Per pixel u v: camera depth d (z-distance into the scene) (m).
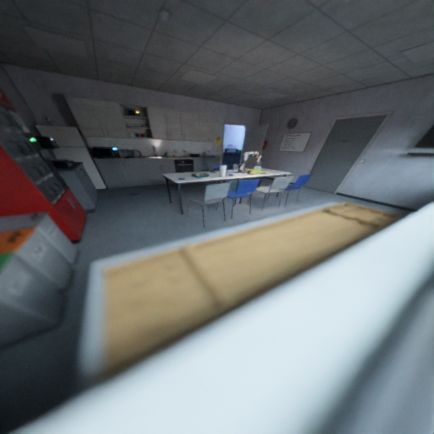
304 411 0.190
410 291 0.358
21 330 0.872
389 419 0.168
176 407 0.190
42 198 1.376
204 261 0.621
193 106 4.097
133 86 3.344
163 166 4.182
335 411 0.191
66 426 0.175
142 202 3.107
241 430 0.176
